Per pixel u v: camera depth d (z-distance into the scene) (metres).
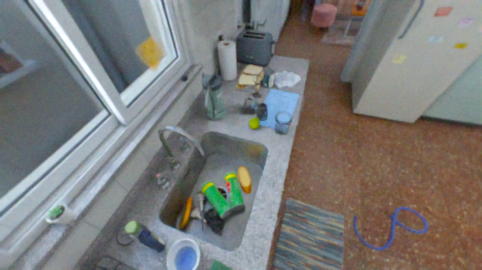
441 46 1.593
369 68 2.063
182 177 0.955
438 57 1.649
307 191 1.757
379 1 2.020
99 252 0.723
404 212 1.604
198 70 1.091
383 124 2.204
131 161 0.804
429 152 1.946
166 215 0.879
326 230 1.540
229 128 1.086
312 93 2.612
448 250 1.436
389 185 1.752
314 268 1.390
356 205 1.656
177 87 0.990
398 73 1.827
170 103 0.915
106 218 0.746
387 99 2.033
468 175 1.781
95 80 0.634
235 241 0.901
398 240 1.482
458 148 1.960
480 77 1.738
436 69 1.712
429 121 2.197
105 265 0.636
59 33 0.530
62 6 0.505
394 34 1.660
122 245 0.735
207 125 1.110
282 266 1.403
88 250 0.690
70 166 0.652
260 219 0.771
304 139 2.131
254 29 1.632
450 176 1.781
